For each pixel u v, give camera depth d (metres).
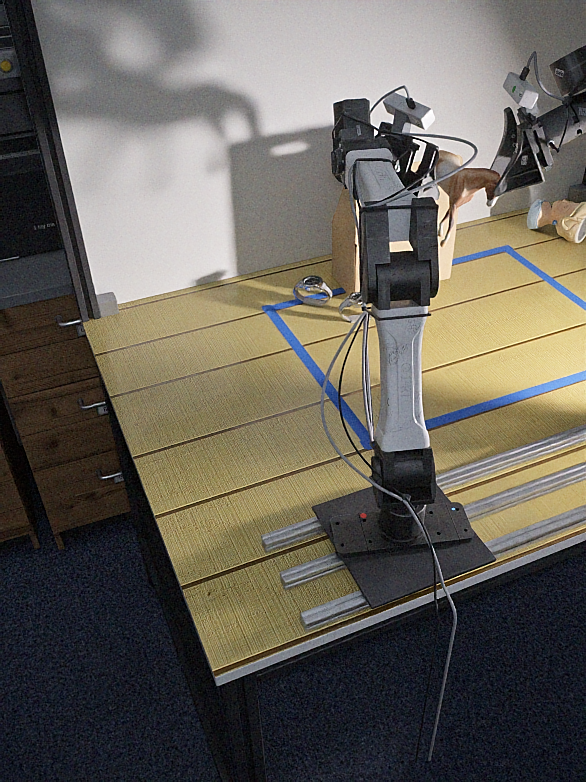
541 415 1.333
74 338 1.861
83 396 1.968
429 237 0.929
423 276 0.938
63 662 1.995
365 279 0.950
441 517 1.110
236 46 1.435
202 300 1.657
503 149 1.267
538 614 2.067
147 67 1.394
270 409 1.366
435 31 1.576
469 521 1.144
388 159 1.046
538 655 1.972
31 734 1.846
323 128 1.604
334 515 1.132
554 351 1.477
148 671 1.968
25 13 1.233
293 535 1.114
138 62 1.382
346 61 1.538
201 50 1.414
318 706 1.881
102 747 1.816
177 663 1.983
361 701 1.888
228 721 1.061
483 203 1.895
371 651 1.994
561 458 1.249
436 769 1.755
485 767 1.755
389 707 1.874
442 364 1.455
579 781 1.725
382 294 0.940
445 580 1.041
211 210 1.612
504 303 1.614
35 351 1.839
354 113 1.139
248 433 1.318
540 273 1.705
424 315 0.953
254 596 1.056
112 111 1.414
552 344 1.495
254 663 0.979
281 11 1.430
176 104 1.453
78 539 2.317
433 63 1.617
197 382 1.433
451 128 1.729
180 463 1.265
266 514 1.172
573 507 1.166
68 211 1.460
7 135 1.934
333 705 1.882
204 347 1.520
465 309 1.601
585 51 1.151
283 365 1.467
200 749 1.806
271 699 1.899
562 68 1.177
